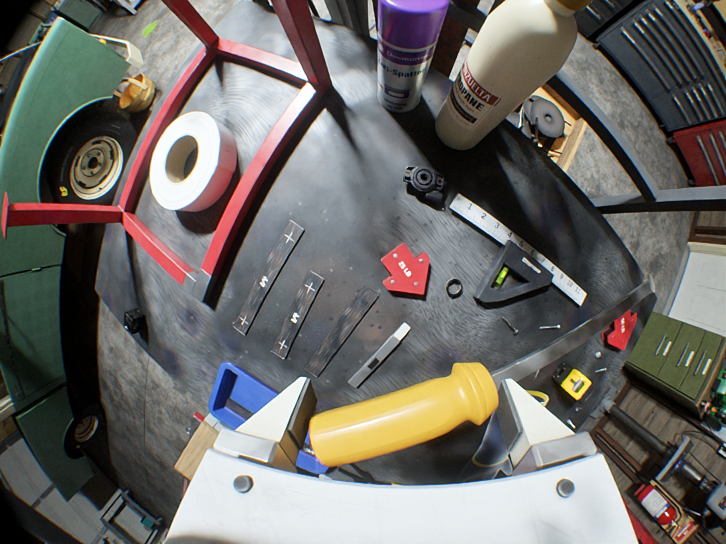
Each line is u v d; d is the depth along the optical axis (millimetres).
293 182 340
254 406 384
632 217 1336
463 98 222
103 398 1261
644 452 1052
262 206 342
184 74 265
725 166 775
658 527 498
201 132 266
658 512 527
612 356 429
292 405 102
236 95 308
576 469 53
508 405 104
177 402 1309
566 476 52
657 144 1269
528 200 367
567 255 385
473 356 398
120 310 340
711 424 603
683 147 1108
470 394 110
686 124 933
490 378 115
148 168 308
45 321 515
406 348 387
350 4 296
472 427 421
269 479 55
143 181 311
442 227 364
